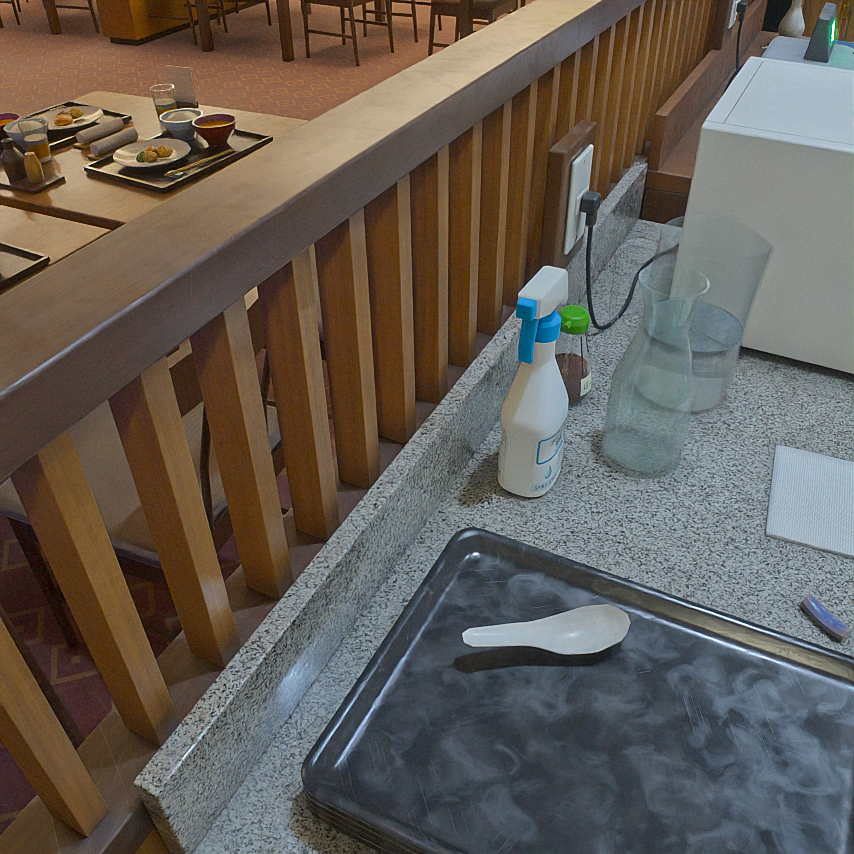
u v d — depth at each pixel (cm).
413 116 63.0
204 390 55.9
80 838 52.4
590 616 68.4
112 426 166.3
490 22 484.0
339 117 63.0
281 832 59.7
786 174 92.1
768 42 216.6
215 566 57.6
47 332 39.2
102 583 47.1
